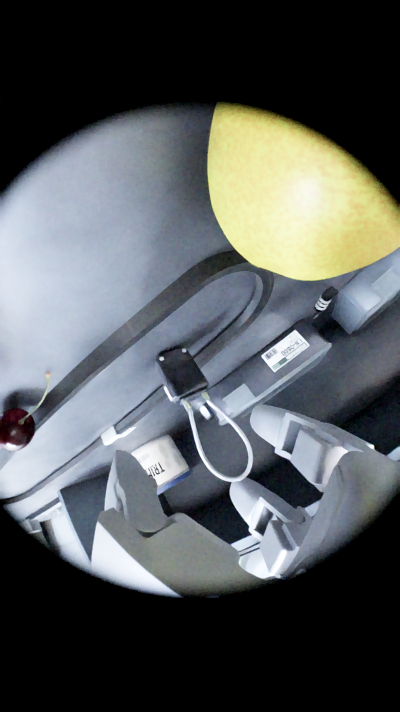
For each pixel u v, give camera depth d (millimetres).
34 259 72
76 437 219
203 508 523
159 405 280
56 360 118
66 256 78
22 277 74
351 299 294
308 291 244
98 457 328
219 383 341
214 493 520
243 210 52
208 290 143
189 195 85
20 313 84
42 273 77
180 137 65
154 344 160
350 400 440
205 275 114
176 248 103
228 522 317
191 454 567
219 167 50
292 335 313
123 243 87
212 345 204
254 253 62
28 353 103
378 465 58
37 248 69
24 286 77
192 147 69
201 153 73
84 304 100
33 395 129
